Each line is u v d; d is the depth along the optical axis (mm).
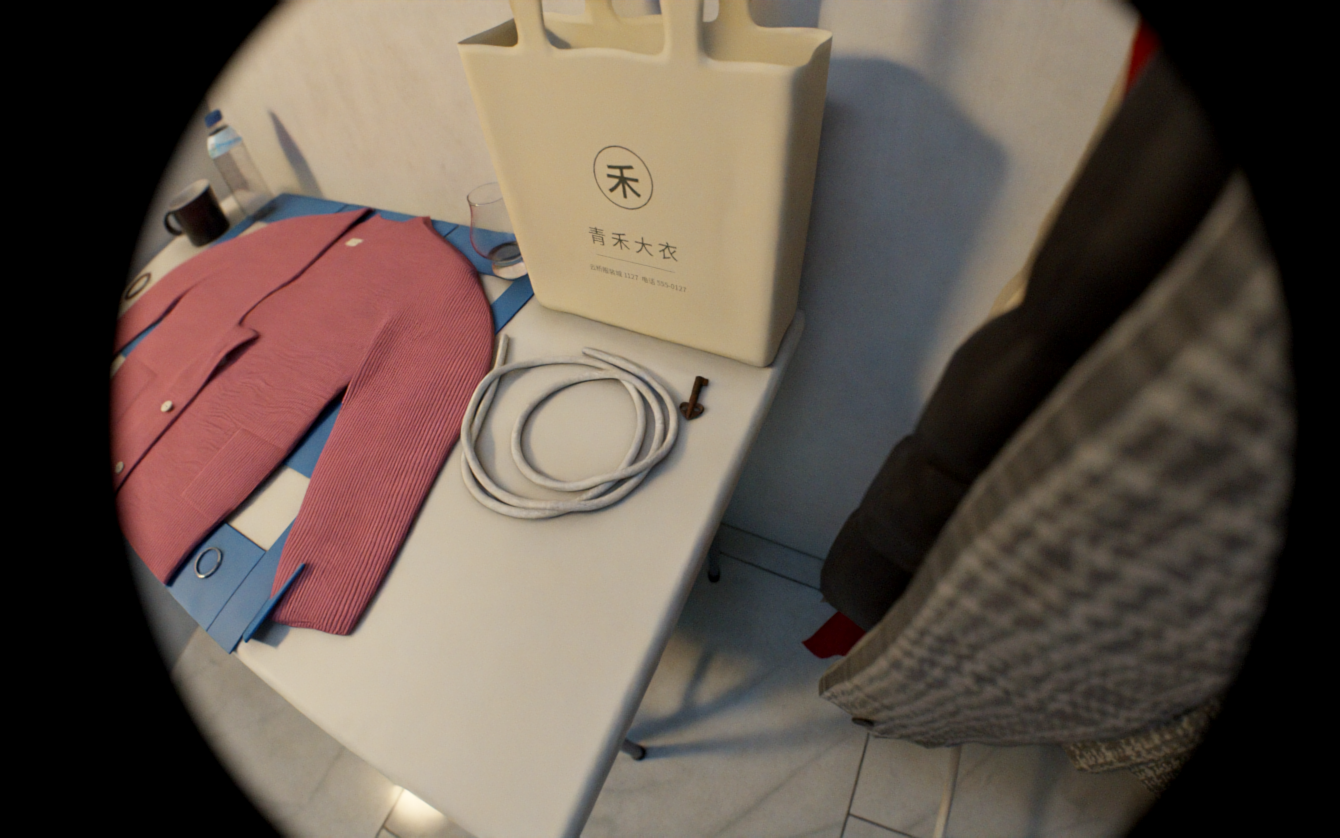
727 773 936
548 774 337
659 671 1056
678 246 487
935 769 923
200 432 515
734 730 984
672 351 589
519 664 384
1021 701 219
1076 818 839
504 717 360
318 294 660
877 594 360
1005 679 212
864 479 902
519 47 392
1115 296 135
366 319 620
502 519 461
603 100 402
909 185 504
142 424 519
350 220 770
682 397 546
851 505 980
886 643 242
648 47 453
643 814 895
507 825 317
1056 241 148
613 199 475
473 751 346
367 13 568
